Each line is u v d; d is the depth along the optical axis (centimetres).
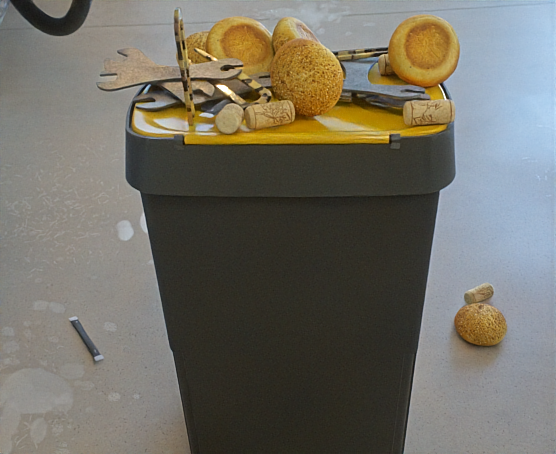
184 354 103.1
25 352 136.5
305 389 105.0
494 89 197.2
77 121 191.5
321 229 91.5
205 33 102.7
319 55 85.7
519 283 145.8
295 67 86.1
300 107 87.9
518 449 119.6
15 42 222.7
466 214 161.1
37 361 134.9
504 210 161.7
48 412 126.9
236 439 110.7
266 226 91.6
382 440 110.0
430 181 86.9
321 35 221.7
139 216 163.5
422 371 130.9
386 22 226.4
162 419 125.1
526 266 149.1
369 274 94.9
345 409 106.8
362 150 84.7
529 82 199.0
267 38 99.0
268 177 86.7
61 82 205.7
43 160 179.5
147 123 88.7
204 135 85.1
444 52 96.0
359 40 218.8
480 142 180.2
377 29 223.3
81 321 141.6
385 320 98.7
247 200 89.8
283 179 86.7
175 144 85.4
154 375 131.8
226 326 100.0
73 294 146.8
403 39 95.8
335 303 97.3
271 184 87.1
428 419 123.8
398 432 109.7
